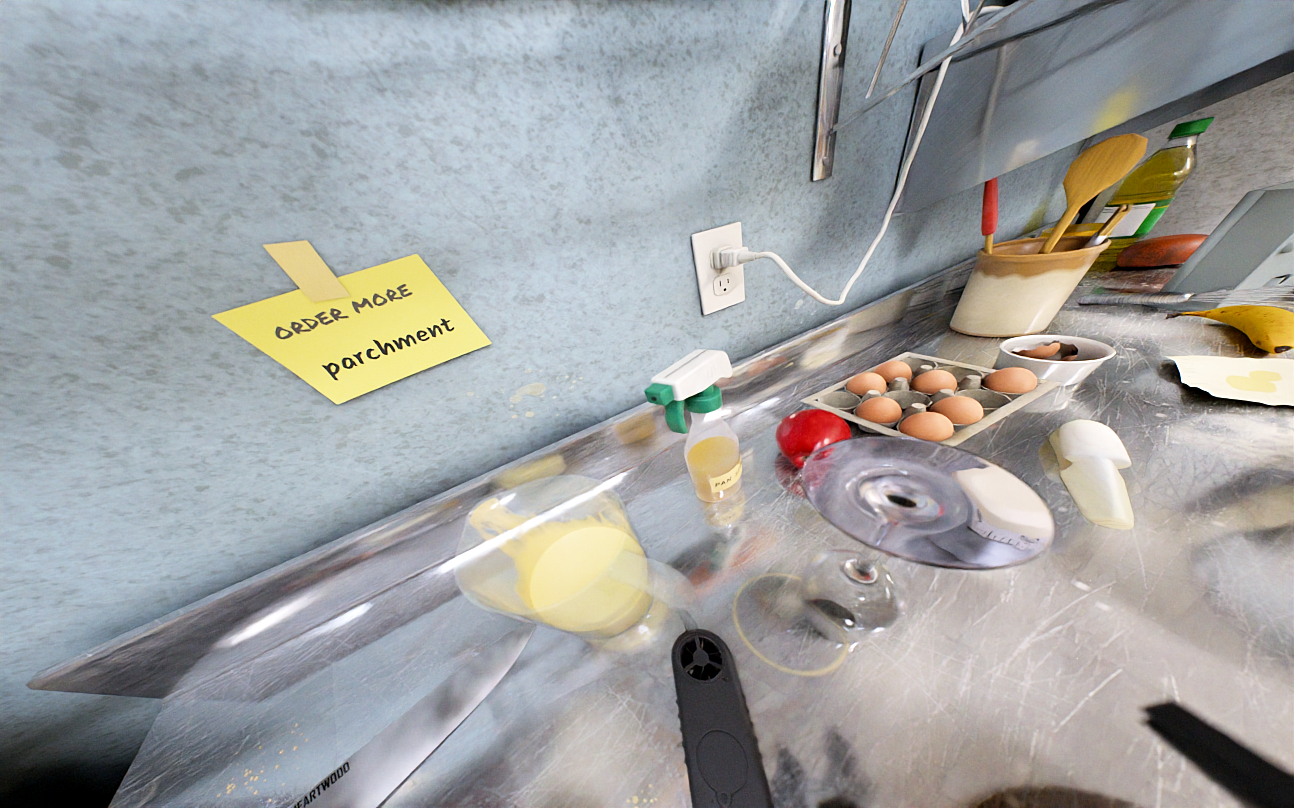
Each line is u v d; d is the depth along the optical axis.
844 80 0.349
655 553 0.331
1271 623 0.204
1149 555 0.247
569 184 0.279
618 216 0.312
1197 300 0.464
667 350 0.431
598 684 0.248
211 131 0.184
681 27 0.259
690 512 0.365
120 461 0.237
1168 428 0.334
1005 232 0.718
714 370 0.265
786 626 0.255
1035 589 0.243
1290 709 0.176
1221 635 0.204
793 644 0.244
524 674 0.263
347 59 0.193
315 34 0.183
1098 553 0.254
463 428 0.351
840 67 0.334
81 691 0.267
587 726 0.228
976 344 0.536
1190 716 0.051
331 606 0.339
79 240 0.182
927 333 0.599
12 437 0.208
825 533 0.313
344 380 0.272
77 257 0.185
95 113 0.165
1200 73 0.282
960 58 0.370
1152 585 0.231
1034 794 0.170
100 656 0.261
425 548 0.358
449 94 0.219
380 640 0.312
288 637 0.331
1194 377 0.377
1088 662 0.206
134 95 0.168
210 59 0.172
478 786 0.214
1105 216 0.669
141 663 0.278
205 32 0.168
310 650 0.317
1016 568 0.257
